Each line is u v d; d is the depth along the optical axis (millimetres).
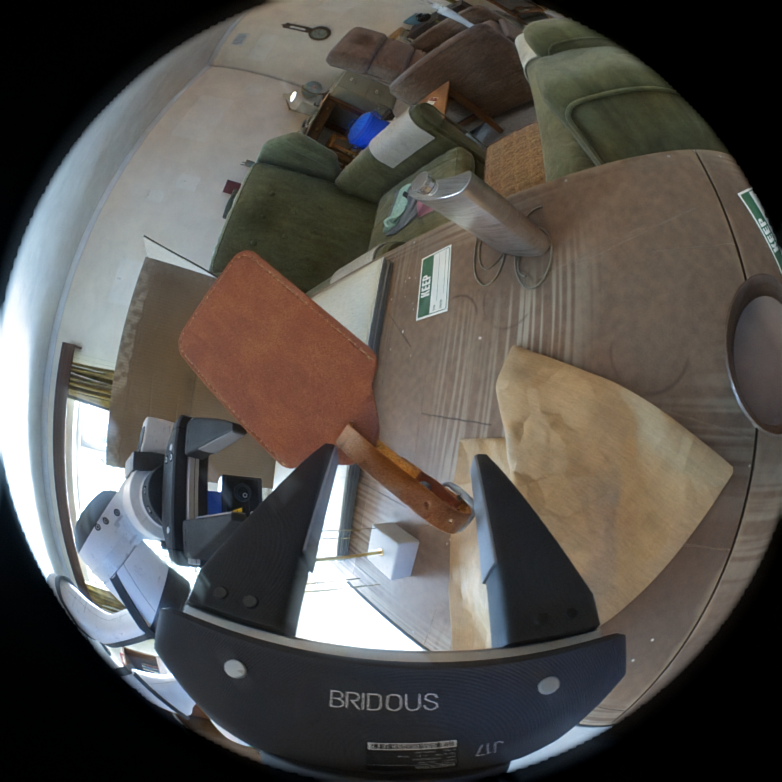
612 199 241
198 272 724
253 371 157
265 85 2522
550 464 237
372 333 521
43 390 1504
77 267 1696
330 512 514
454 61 1027
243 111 2450
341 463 150
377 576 421
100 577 196
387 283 541
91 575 1677
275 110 2666
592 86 203
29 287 904
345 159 2696
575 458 226
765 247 97
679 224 183
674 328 191
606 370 238
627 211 228
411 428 427
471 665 56
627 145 266
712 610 96
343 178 1325
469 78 1131
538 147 796
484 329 358
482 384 347
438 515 121
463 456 346
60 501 1441
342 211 1394
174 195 2209
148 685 203
